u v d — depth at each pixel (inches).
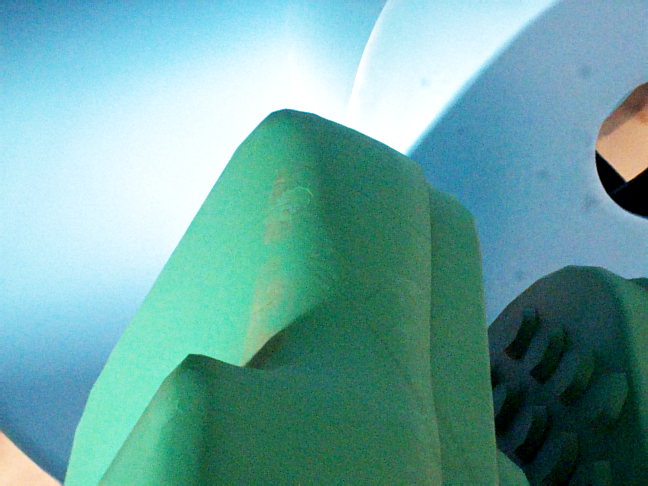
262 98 5.97
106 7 5.78
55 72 5.83
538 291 3.79
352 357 2.75
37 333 6.11
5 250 5.99
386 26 4.33
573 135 4.50
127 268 6.08
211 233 3.35
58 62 5.82
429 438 2.65
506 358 3.79
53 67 5.82
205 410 2.45
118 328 6.15
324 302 2.86
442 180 4.48
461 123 4.44
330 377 2.66
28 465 12.42
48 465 6.29
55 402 6.20
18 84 5.82
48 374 6.16
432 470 2.59
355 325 2.83
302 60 5.38
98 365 6.18
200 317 3.13
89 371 6.18
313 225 3.01
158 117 5.93
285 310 2.84
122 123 5.92
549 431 3.42
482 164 4.49
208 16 5.85
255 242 3.05
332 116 4.66
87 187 5.97
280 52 5.92
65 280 6.06
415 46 4.36
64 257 6.04
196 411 2.44
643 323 3.36
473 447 2.75
